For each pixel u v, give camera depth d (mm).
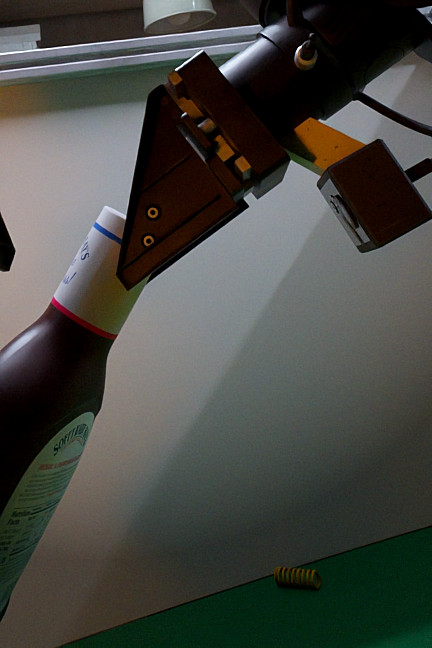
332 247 1049
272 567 946
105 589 896
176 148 491
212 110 465
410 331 1052
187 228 481
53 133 986
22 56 965
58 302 494
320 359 1013
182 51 1020
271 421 981
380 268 1060
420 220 455
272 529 955
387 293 1055
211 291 995
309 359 1009
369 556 948
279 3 524
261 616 851
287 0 493
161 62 1012
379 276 1057
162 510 928
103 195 986
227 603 895
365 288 1049
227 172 475
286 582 903
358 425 1008
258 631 821
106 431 930
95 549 902
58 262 955
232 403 973
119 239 488
